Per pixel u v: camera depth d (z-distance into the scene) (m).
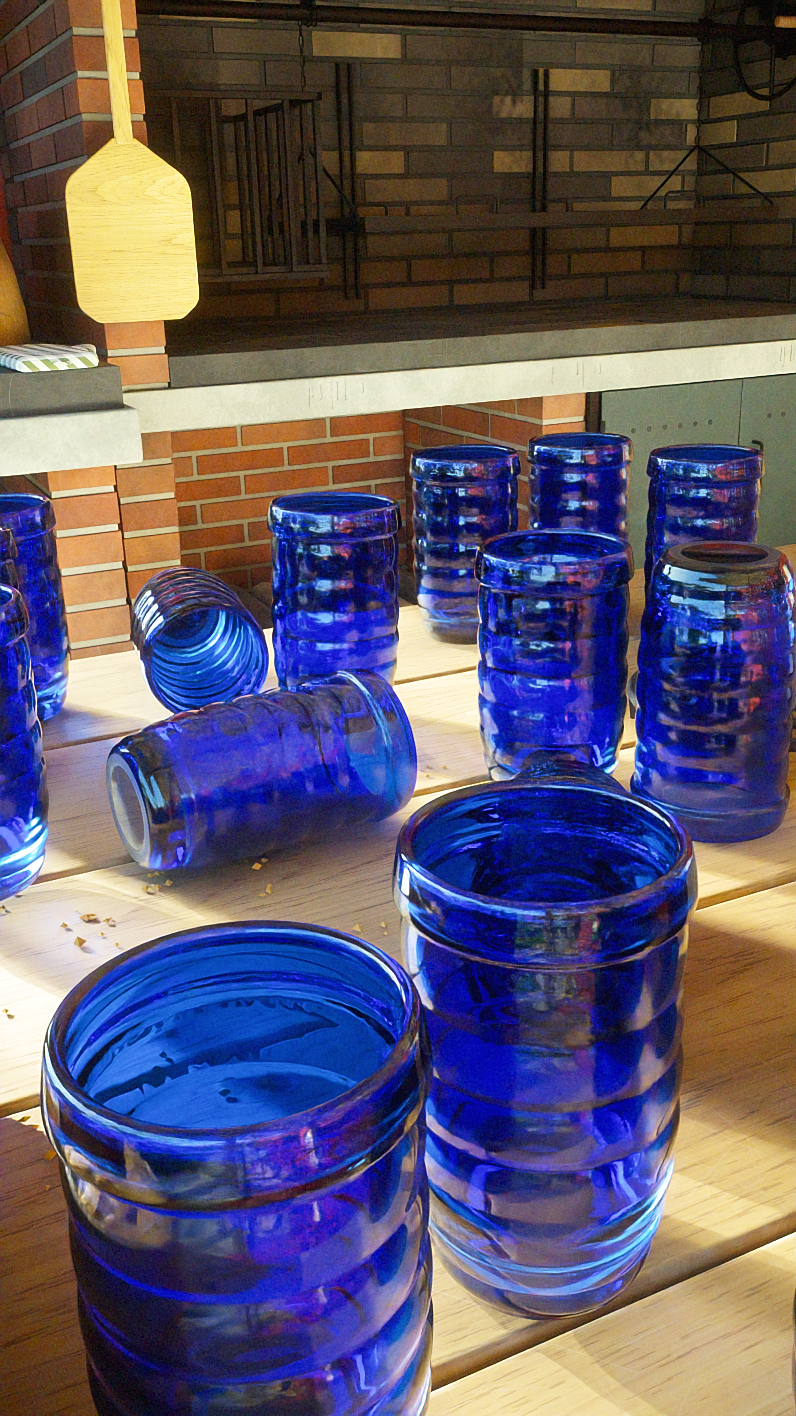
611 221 2.868
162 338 2.427
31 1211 0.406
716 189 3.631
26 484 2.429
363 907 0.582
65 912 0.586
